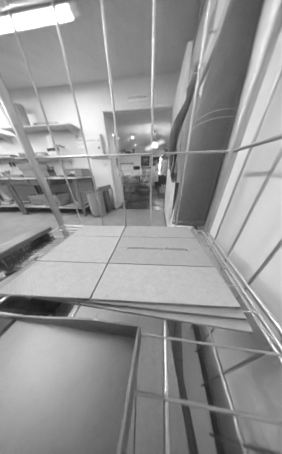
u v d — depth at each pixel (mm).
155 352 413
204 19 957
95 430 102
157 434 283
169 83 1809
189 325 587
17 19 1088
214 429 409
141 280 224
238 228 369
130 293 200
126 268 253
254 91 257
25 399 116
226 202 447
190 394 405
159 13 1100
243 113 278
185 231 407
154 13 227
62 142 2408
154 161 7681
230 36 356
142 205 3349
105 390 120
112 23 1168
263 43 228
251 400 281
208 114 434
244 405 300
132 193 5356
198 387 418
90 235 390
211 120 433
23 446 96
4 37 1272
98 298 193
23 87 2005
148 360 395
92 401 114
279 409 220
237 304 181
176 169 1128
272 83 284
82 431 101
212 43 659
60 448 95
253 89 256
